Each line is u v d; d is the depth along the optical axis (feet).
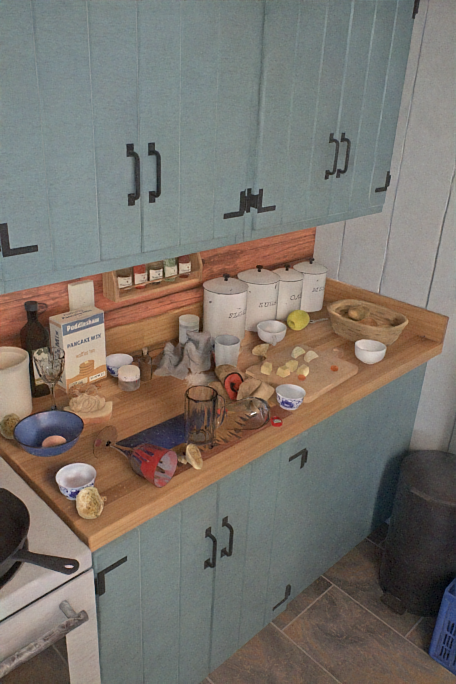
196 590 5.042
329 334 6.927
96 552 4.018
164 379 5.732
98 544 3.860
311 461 5.871
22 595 3.438
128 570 4.298
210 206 4.942
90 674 4.124
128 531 4.213
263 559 5.708
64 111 3.775
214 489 4.723
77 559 3.666
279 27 4.814
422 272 6.921
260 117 5.036
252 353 6.288
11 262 3.866
